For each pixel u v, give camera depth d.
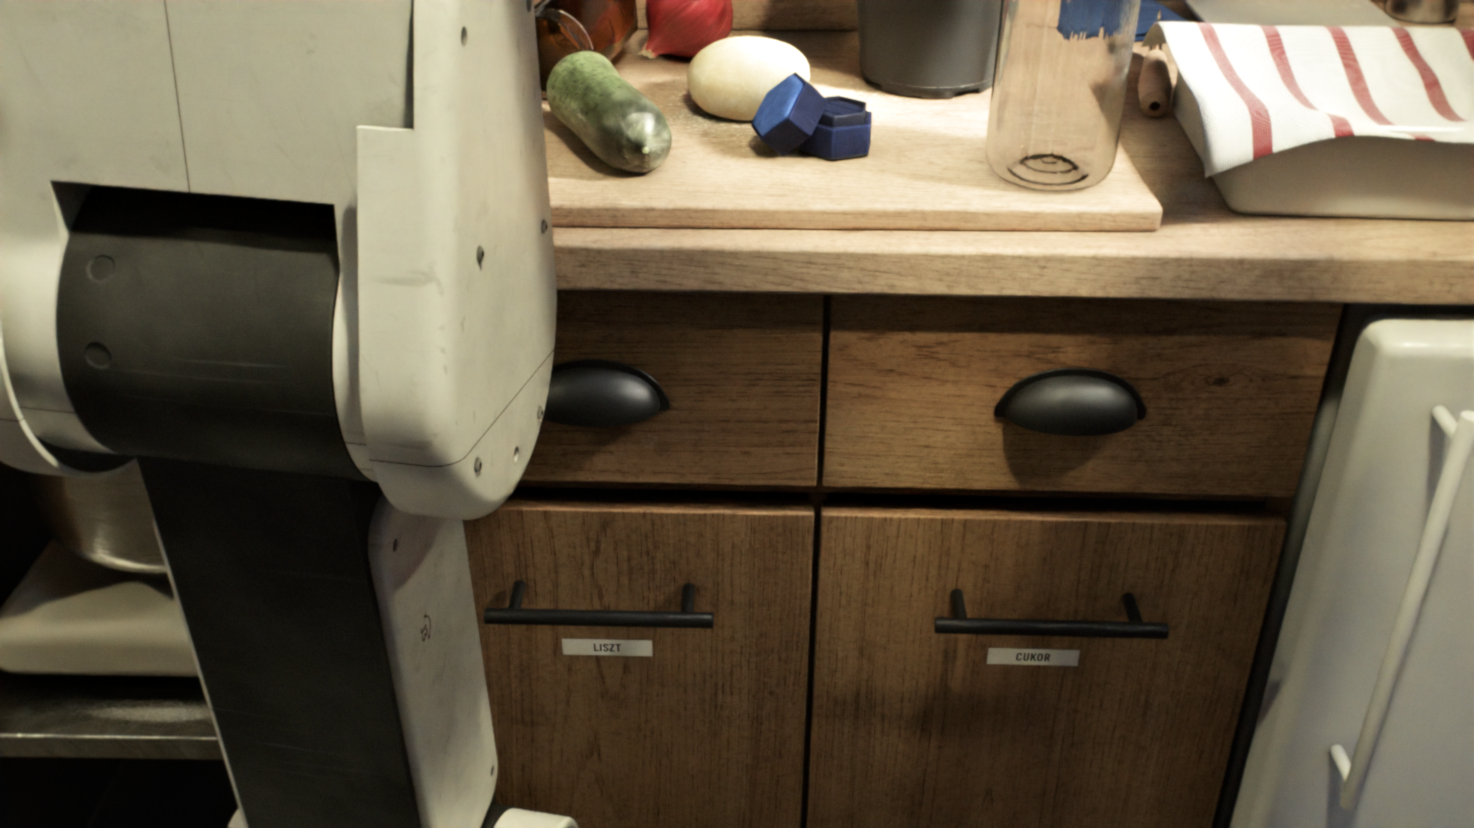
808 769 1.208
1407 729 1.096
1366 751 1.050
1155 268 0.931
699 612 1.060
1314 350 0.976
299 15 0.527
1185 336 0.973
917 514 1.057
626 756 1.186
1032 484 1.038
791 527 1.062
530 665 1.137
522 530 1.070
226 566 0.660
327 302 0.565
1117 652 1.116
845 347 0.983
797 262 0.934
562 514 1.061
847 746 1.174
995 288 0.941
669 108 1.097
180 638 1.207
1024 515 1.057
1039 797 1.198
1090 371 0.986
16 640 1.210
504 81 0.582
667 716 1.162
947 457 1.027
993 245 0.933
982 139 1.046
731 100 1.052
